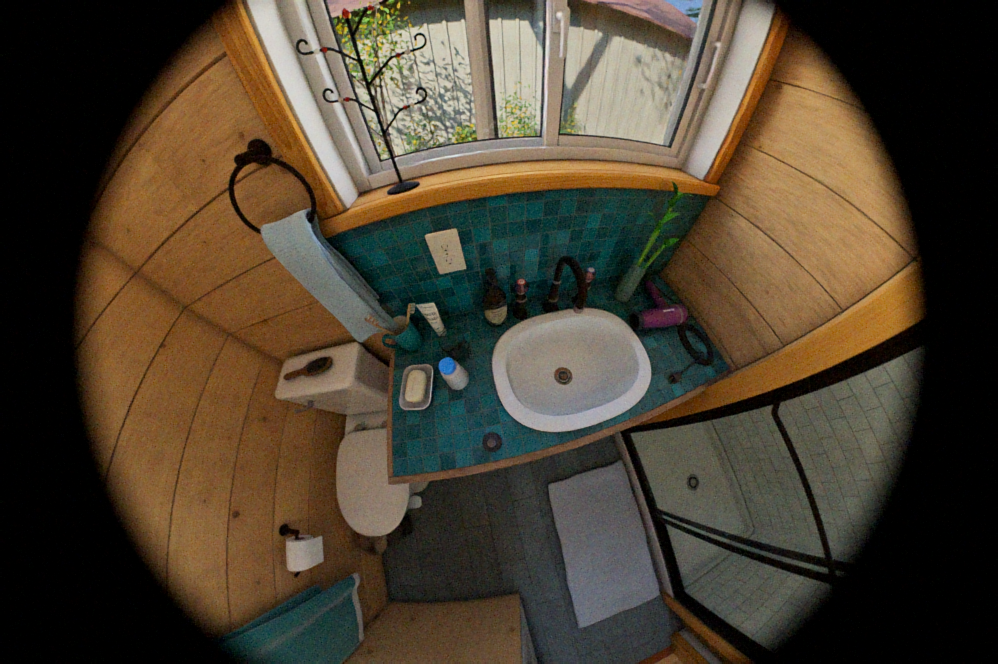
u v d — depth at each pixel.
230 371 0.402
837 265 0.150
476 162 0.356
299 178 0.195
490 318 0.552
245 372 0.456
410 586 0.645
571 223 0.434
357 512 0.563
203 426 0.275
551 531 0.814
